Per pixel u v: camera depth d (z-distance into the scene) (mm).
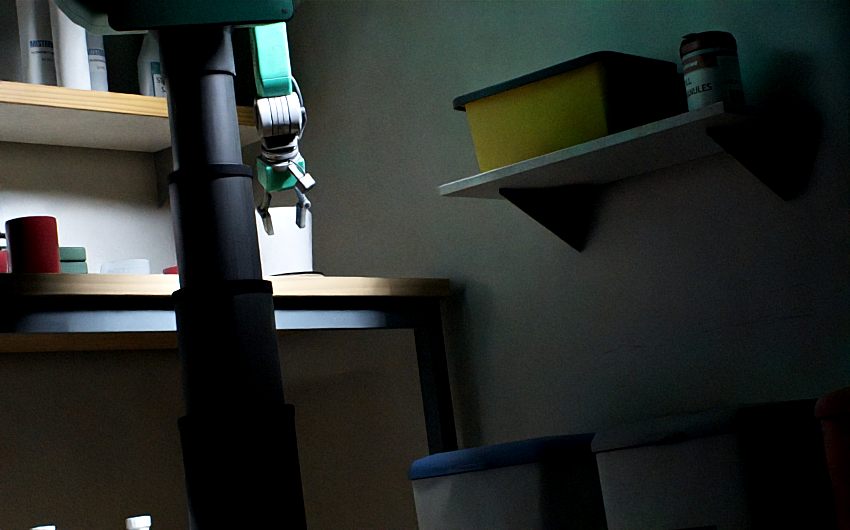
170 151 3768
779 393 2998
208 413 2466
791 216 2989
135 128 3574
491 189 3161
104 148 3711
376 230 3651
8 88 3255
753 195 3040
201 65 2562
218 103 2565
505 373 3409
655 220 3178
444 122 3529
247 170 2568
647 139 2894
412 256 3581
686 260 3131
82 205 3651
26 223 2844
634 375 3203
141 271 3727
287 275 3230
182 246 2537
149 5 2497
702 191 3111
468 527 2970
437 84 3543
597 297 3263
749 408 2617
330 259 3742
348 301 3299
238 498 2446
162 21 2497
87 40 3581
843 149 2925
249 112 3670
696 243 3118
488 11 3456
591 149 2936
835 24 2939
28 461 3444
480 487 2955
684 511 2680
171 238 3801
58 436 3503
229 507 2445
